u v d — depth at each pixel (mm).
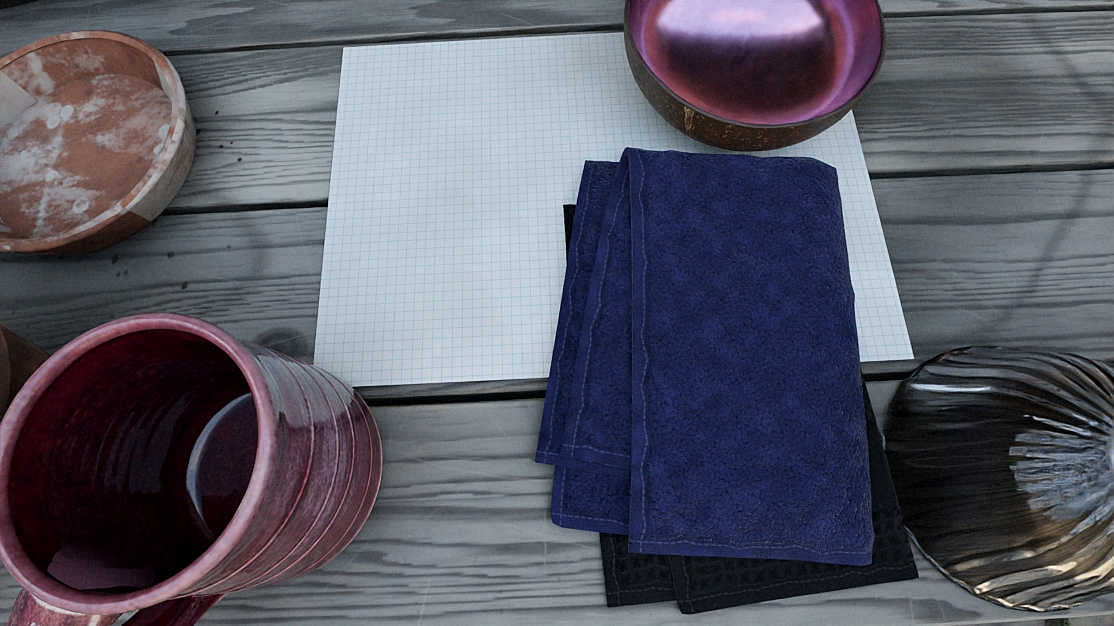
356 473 241
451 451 278
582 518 260
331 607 257
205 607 238
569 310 285
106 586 176
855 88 299
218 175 330
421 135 334
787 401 257
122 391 219
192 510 263
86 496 209
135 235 319
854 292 298
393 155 330
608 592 254
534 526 266
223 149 335
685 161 291
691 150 327
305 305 303
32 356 239
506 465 275
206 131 340
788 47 335
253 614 256
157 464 253
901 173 325
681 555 255
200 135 339
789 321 268
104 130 333
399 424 282
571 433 264
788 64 333
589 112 337
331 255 311
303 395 213
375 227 316
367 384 288
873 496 258
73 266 314
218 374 259
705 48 341
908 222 311
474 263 308
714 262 279
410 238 313
